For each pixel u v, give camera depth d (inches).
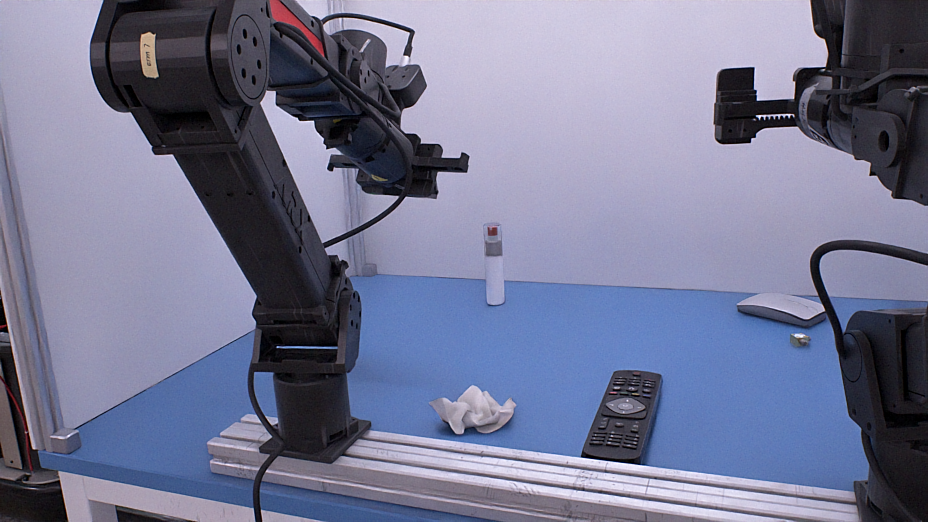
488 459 24.50
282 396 25.05
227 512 27.00
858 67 19.70
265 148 20.29
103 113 31.85
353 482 24.95
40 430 29.13
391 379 34.27
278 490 25.64
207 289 38.28
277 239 21.66
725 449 26.65
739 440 27.20
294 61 22.72
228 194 20.23
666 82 42.45
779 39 39.96
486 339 38.54
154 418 31.59
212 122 18.51
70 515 30.12
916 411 18.21
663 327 38.81
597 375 33.46
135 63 17.16
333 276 25.71
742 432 27.76
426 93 47.59
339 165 34.99
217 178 19.87
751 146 41.66
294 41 20.51
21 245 27.72
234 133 18.37
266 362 25.22
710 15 40.87
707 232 43.54
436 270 50.18
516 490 22.72
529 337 38.49
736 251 43.21
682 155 43.05
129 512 75.46
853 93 19.09
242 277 40.84
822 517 20.44
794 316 37.67
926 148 16.69
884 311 19.20
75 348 30.92
